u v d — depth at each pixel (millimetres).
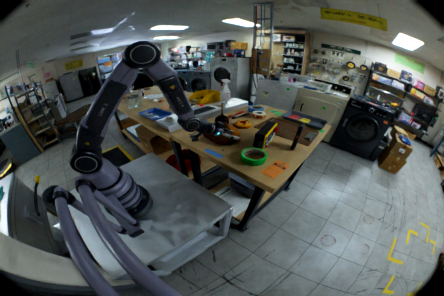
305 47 3361
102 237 94
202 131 515
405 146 1267
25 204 428
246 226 1147
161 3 1455
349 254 751
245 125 859
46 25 669
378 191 1310
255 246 979
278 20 2585
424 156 1809
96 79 5787
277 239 1020
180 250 785
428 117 1887
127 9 1405
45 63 3364
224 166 630
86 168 340
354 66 2930
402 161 1354
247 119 979
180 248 782
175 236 467
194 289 634
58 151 2023
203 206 591
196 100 1368
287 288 596
